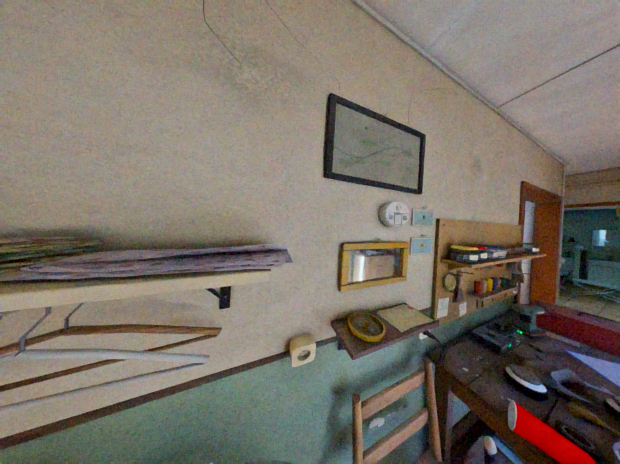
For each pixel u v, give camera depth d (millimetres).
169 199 289
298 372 402
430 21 490
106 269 146
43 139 228
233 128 329
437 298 627
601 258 3021
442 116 638
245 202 342
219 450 332
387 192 519
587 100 760
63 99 235
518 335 747
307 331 411
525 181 1007
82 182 245
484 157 797
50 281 130
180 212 296
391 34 510
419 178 568
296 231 392
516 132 963
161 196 284
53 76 231
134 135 268
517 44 543
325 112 417
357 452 376
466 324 760
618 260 2874
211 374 322
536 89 704
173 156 290
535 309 733
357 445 378
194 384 311
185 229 300
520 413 381
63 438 243
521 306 746
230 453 341
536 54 571
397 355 558
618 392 490
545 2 442
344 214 450
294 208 388
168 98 285
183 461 307
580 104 784
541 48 552
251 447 359
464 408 772
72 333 206
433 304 628
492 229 821
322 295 427
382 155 497
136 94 267
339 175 423
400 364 566
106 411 261
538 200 1365
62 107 235
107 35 252
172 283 143
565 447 331
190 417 310
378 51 488
